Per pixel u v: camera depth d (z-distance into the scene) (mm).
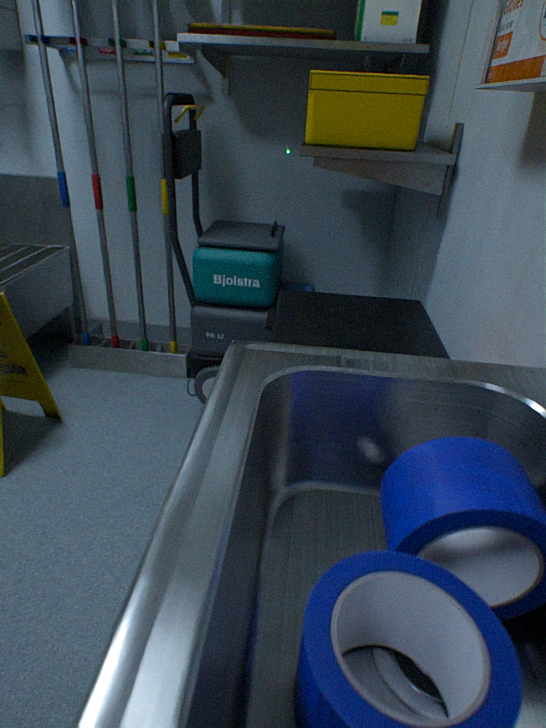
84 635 1022
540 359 584
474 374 410
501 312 715
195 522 253
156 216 1943
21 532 1250
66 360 2053
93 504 1347
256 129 1746
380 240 1888
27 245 2021
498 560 348
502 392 392
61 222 1968
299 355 425
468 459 325
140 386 1900
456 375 407
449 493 303
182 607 211
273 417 406
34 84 1758
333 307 1055
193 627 203
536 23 506
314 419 428
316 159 1072
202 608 211
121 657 189
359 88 964
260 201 1868
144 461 1514
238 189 1856
